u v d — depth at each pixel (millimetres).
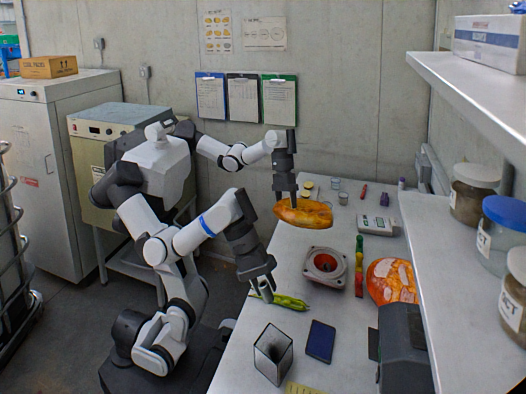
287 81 1771
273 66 1814
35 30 2604
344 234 1246
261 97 1879
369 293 968
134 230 893
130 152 1119
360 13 1576
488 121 220
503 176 671
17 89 1817
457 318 388
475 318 386
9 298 1603
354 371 751
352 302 939
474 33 461
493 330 369
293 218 954
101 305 1890
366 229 1237
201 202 2210
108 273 2140
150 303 1893
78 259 1950
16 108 1858
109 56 2314
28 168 1921
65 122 1848
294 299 934
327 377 741
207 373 1336
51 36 2536
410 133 1580
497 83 315
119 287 2020
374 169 1685
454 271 461
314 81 1733
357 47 1611
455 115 1086
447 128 1180
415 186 1615
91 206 1831
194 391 1269
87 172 1788
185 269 1306
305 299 958
